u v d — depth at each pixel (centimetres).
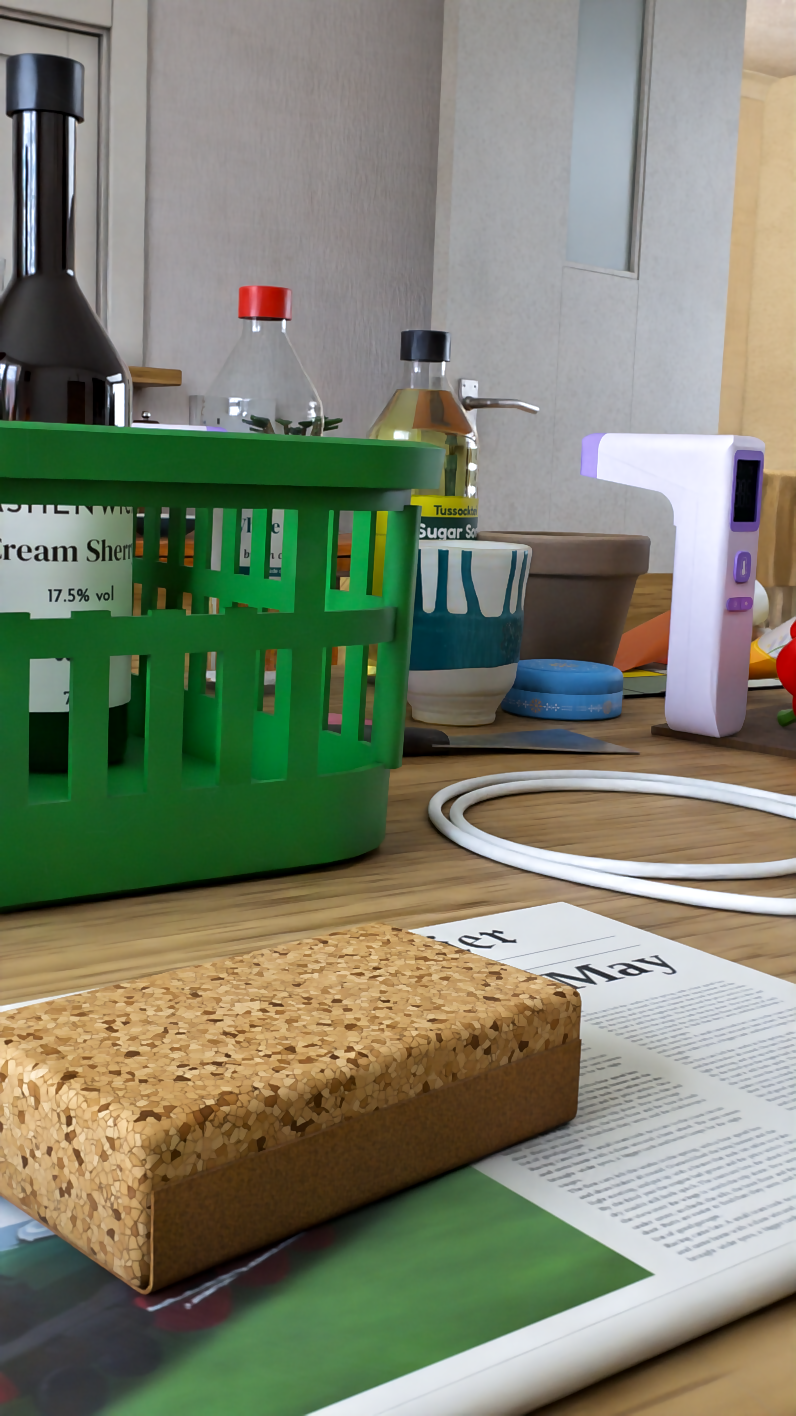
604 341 283.9
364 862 56.0
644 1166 30.2
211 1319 24.2
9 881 47.5
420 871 55.1
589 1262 26.4
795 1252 27.2
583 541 95.9
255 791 52.0
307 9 256.9
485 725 87.0
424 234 276.2
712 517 80.8
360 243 269.2
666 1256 26.7
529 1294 25.3
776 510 497.0
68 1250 26.1
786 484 500.3
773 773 76.1
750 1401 24.1
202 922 48.0
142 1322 24.0
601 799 68.5
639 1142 31.3
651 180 286.9
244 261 257.4
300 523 51.2
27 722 46.9
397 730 56.2
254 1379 22.7
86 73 239.0
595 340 282.1
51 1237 26.5
